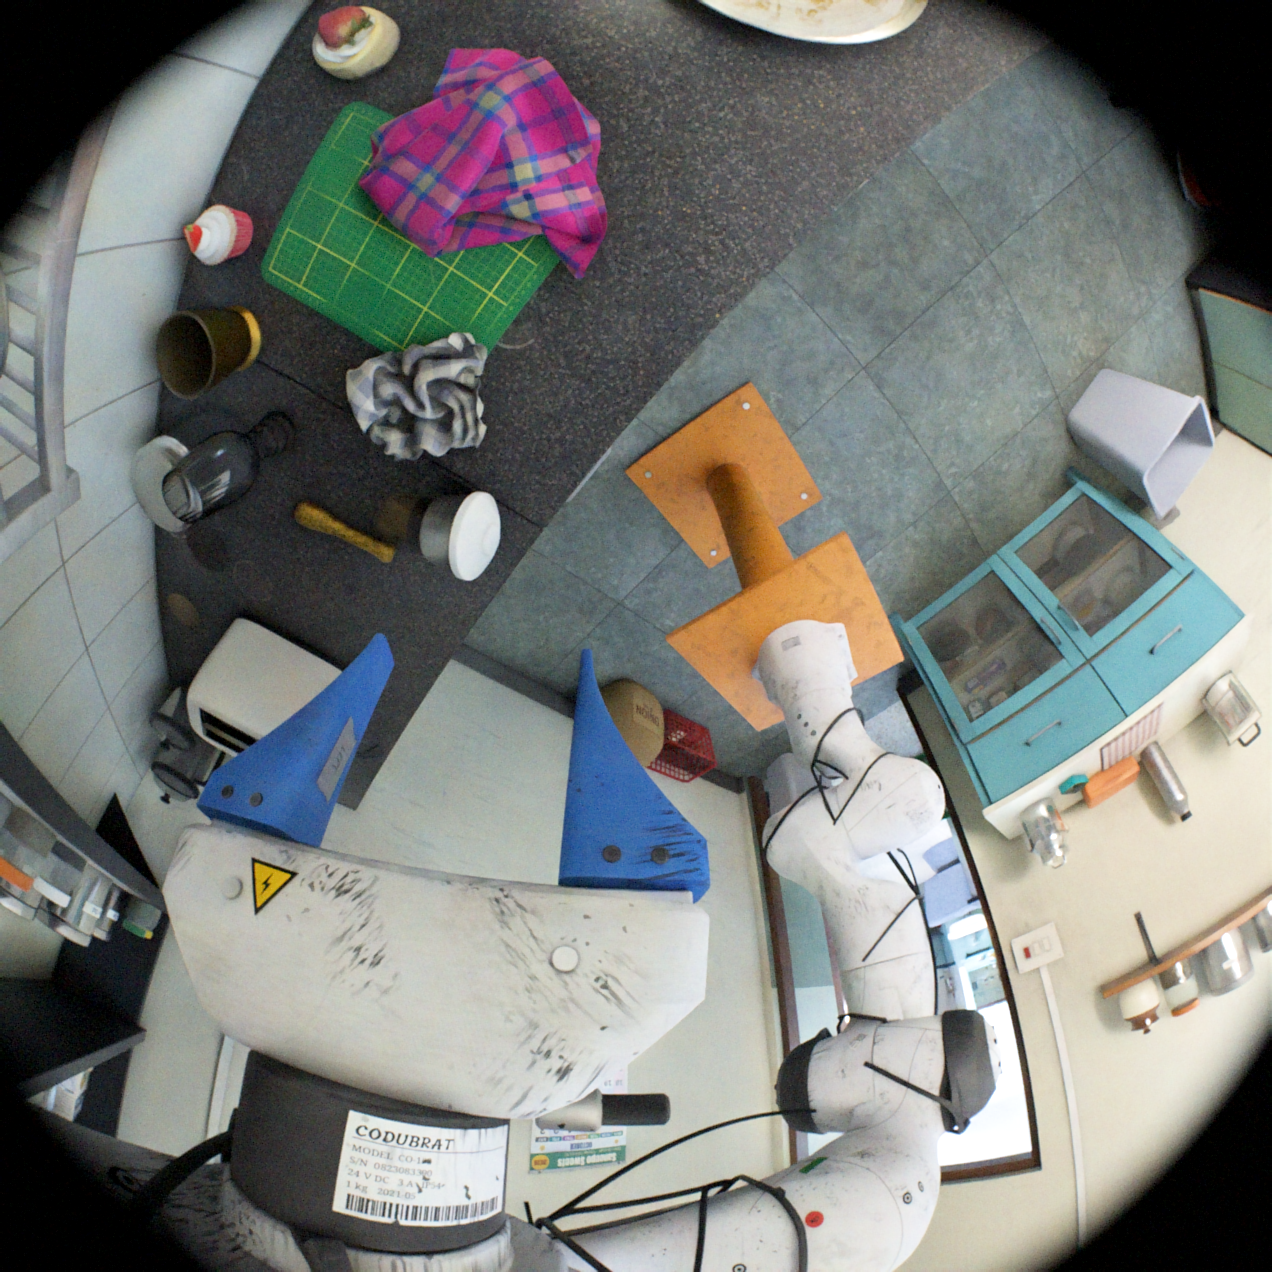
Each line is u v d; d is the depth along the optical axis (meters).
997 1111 1.904
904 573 1.526
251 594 0.615
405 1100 0.056
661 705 2.054
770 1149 1.127
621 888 0.107
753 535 0.968
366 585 0.609
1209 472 0.809
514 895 0.091
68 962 0.380
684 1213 0.141
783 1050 1.448
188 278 0.279
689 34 0.169
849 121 0.216
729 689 0.859
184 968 0.606
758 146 0.251
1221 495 0.759
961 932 3.348
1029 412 1.039
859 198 0.719
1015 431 1.095
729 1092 1.245
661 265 0.344
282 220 0.266
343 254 0.309
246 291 0.313
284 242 0.284
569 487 0.514
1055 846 0.883
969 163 0.564
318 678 0.673
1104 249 0.583
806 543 1.465
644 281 0.355
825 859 0.492
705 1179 0.939
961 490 1.273
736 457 1.259
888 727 2.183
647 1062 1.184
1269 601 0.557
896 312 0.921
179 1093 0.409
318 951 0.073
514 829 1.479
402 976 0.073
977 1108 0.187
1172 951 0.531
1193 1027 0.355
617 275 0.351
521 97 0.209
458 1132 0.052
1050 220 0.596
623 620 1.716
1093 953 0.761
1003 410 1.056
